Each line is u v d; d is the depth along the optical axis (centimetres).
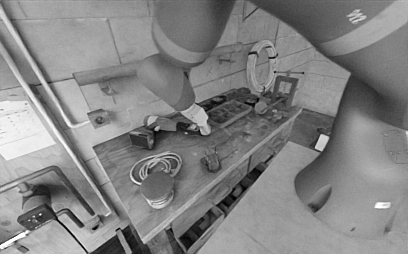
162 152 75.7
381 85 24.2
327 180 42.2
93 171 87.5
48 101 63.9
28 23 52.9
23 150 63.2
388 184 33.9
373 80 24.3
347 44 21.4
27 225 58.9
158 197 48.3
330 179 41.5
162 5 26.4
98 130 80.8
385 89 24.3
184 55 31.2
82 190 85.7
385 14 17.7
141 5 71.9
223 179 69.7
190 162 69.6
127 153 76.1
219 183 68.6
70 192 81.9
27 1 51.0
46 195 67.2
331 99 253.8
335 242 40.2
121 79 78.6
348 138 37.7
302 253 38.6
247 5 114.6
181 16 25.5
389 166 33.6
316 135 224.1
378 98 29.5
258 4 17.8
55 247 88.3
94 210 95.4
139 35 76.2
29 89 56.4
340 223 41.2
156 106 97.7
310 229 42.9
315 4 16.8
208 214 109.8
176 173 64.4
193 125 85.0
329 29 20.2
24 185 62.6
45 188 69.9
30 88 56.7
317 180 44.9
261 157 93.2
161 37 29.8
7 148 59.9
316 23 19.5
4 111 55.8
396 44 19.6
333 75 239.8
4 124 57.0
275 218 45.6
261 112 97.6
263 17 131.7
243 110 99.4
